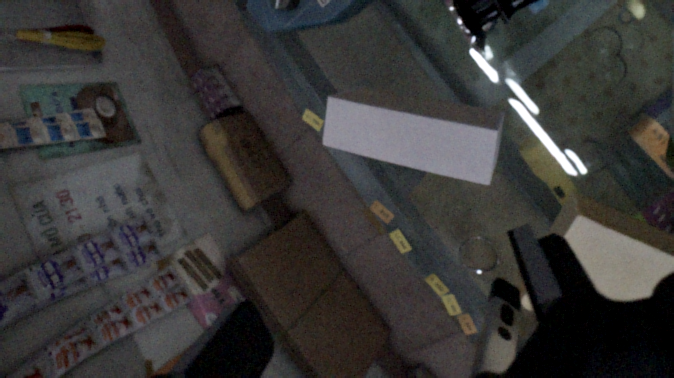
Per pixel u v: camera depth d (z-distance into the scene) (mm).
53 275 644
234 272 1010
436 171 254
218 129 1319
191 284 910
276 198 1406
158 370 672
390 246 1257
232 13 1572
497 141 254
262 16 350
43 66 991
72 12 1233
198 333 813
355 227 1308
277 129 1451
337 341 1032
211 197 1193
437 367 1150
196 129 1355
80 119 998
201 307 878
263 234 1240
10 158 752
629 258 224
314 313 1060
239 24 1554
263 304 978
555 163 478
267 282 1031
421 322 1191
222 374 81
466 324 298
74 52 1137
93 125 1014
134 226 895
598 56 710
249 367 90
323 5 328
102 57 1224
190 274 931
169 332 761
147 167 1079
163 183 1089
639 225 251
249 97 1509
